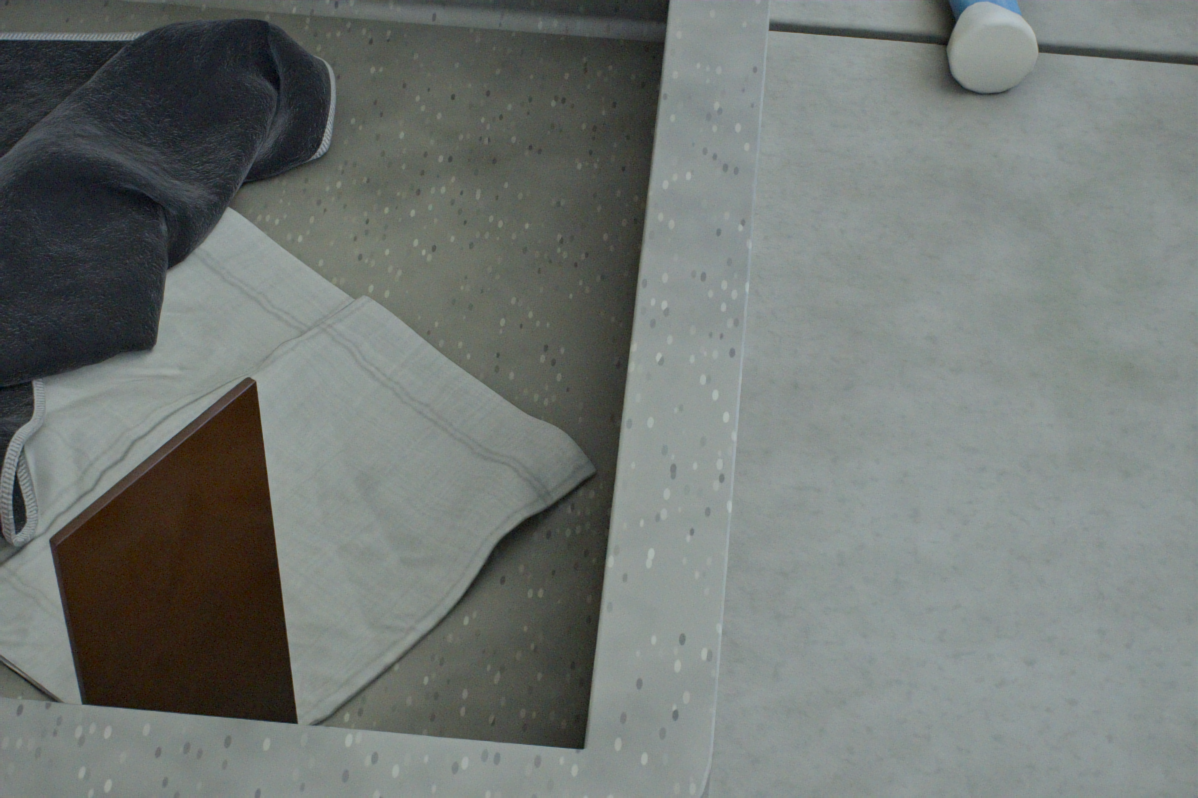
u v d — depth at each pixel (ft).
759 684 5.494
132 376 3.281
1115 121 6.594
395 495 3.175
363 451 3.220
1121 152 6.524
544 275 3.424
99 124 3.480
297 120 3.510
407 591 3.088
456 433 3.242
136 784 2.262
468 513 3.135
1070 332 6.140
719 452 2.511
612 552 2.433
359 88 3.638
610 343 3.352
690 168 2.752
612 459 3.232
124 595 2.514
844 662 5.534
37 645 3.028
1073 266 6.274
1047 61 6.728
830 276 6.233
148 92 3.542
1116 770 5.381
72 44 3.671
